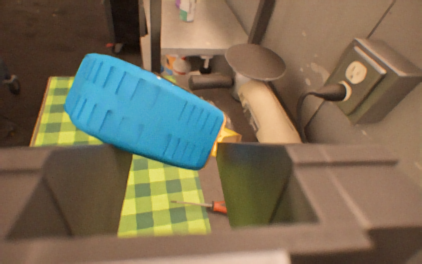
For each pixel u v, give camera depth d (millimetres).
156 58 736
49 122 499
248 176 82
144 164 469
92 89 98
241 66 544
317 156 52
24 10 2429
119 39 2016
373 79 360
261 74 535
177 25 820
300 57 614
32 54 2003
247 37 840
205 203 436
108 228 89
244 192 86
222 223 417
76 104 103
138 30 1994
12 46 2030
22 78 1804
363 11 440
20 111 1601
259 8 705
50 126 493
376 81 358
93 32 2363
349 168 53
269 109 507
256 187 74
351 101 399
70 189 57
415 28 363
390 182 50
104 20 2547
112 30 1941
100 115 95
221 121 121
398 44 386
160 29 670
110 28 1925
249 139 555
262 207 69
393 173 52
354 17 458
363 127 456
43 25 2308
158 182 448
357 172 52
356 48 386
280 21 685
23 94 1702
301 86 619
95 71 99
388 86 349
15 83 1635
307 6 576
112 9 1828
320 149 54
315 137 583
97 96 96
